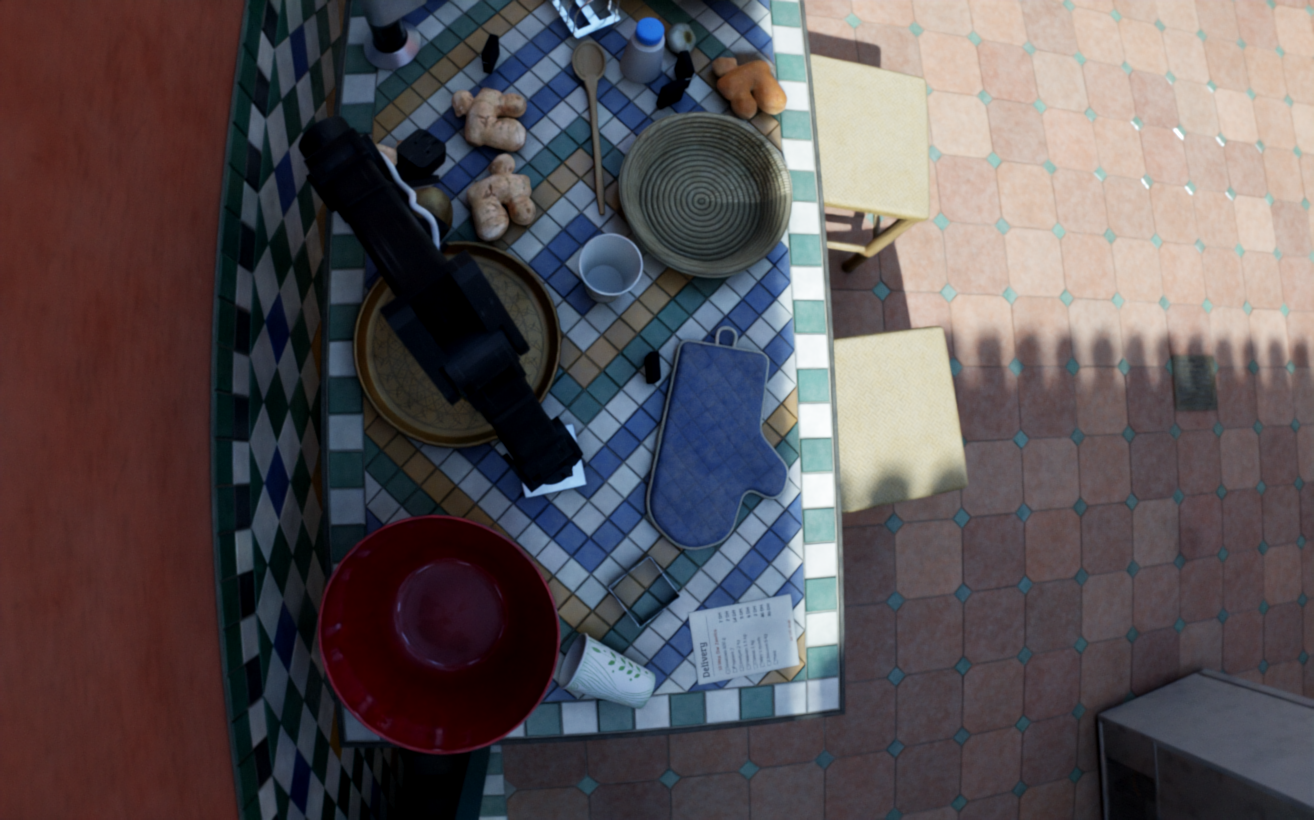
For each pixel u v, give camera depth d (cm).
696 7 110.8
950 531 191.8
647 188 106.3
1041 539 196.3
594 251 98.6
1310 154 227.7
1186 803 160.6
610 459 104.0
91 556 48.8
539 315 103.4
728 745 178.5
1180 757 162.1
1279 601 211.2
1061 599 196.3
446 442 98.9
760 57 111.8
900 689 186.7
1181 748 162.1
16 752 39.0
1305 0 233.7
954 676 189.4
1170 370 208.1
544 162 105.3
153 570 58.3
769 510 107.0
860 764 183.6
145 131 56.5
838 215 192.9
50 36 43.1
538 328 103.3
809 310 110.1
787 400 108.6
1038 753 192.4
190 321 67.6
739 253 106.6
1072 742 194.4
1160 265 210.5
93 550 49.1
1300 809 130.0
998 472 195.3
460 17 104.7
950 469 145.5
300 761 89.8
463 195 103.1
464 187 103.2
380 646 93.6
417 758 166.2
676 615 104.1
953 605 190.7
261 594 82.9
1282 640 210.5
